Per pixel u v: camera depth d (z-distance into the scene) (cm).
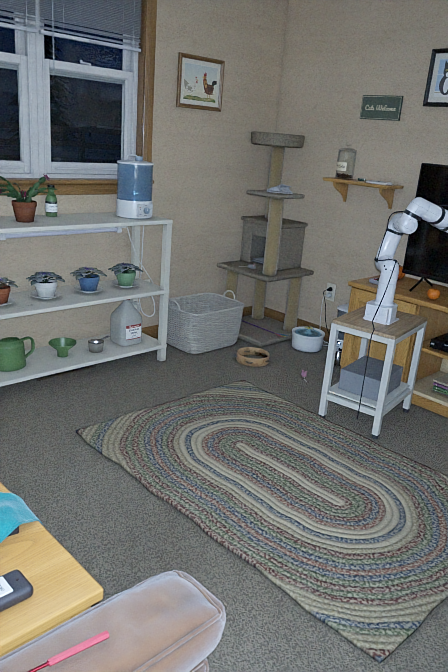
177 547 187.4
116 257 334.7
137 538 190.0
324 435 264.3
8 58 269.6
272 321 412.4
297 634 158.2
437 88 310.1
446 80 306.0
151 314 365.0
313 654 152.5
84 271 298.5
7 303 271.2
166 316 327.9
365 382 270.8
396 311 269.6
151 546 186.9
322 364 350.5
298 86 374.4
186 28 323.1
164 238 313.0
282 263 377.5
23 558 95.5
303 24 363.8
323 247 382.2
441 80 307.9
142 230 341.8
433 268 302.1
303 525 201.3
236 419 272.0
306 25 362.4
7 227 252.8
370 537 198.1
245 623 160.4
